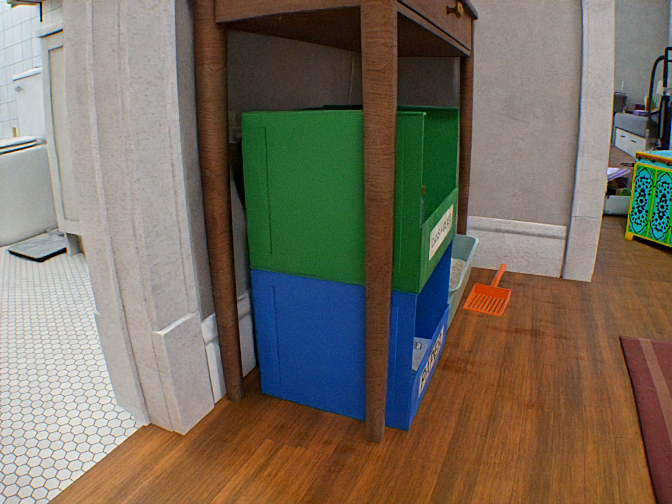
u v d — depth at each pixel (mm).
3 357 916
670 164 1465
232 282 761
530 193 1331
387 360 687
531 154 1295
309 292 735
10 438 665
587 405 763
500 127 1309
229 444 714
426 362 804
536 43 1187
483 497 589
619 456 623
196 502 589
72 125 613
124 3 518
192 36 669
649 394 753
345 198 661
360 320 713
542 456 655
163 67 605
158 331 670
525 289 1276
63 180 1467
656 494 528
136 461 659
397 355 705
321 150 653
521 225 1363
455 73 1313
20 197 1743
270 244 735
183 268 705
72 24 560
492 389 841
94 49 555
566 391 812
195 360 744
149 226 629
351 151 636
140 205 608
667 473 559
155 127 612
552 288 1275
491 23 1221
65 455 649
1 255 1617
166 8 578
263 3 577
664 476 555
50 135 1423
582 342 979
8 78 2190
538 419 744
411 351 693
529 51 1204
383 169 578
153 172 622
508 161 1330
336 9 554
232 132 759
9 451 634
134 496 587
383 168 578
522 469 634
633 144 4322
